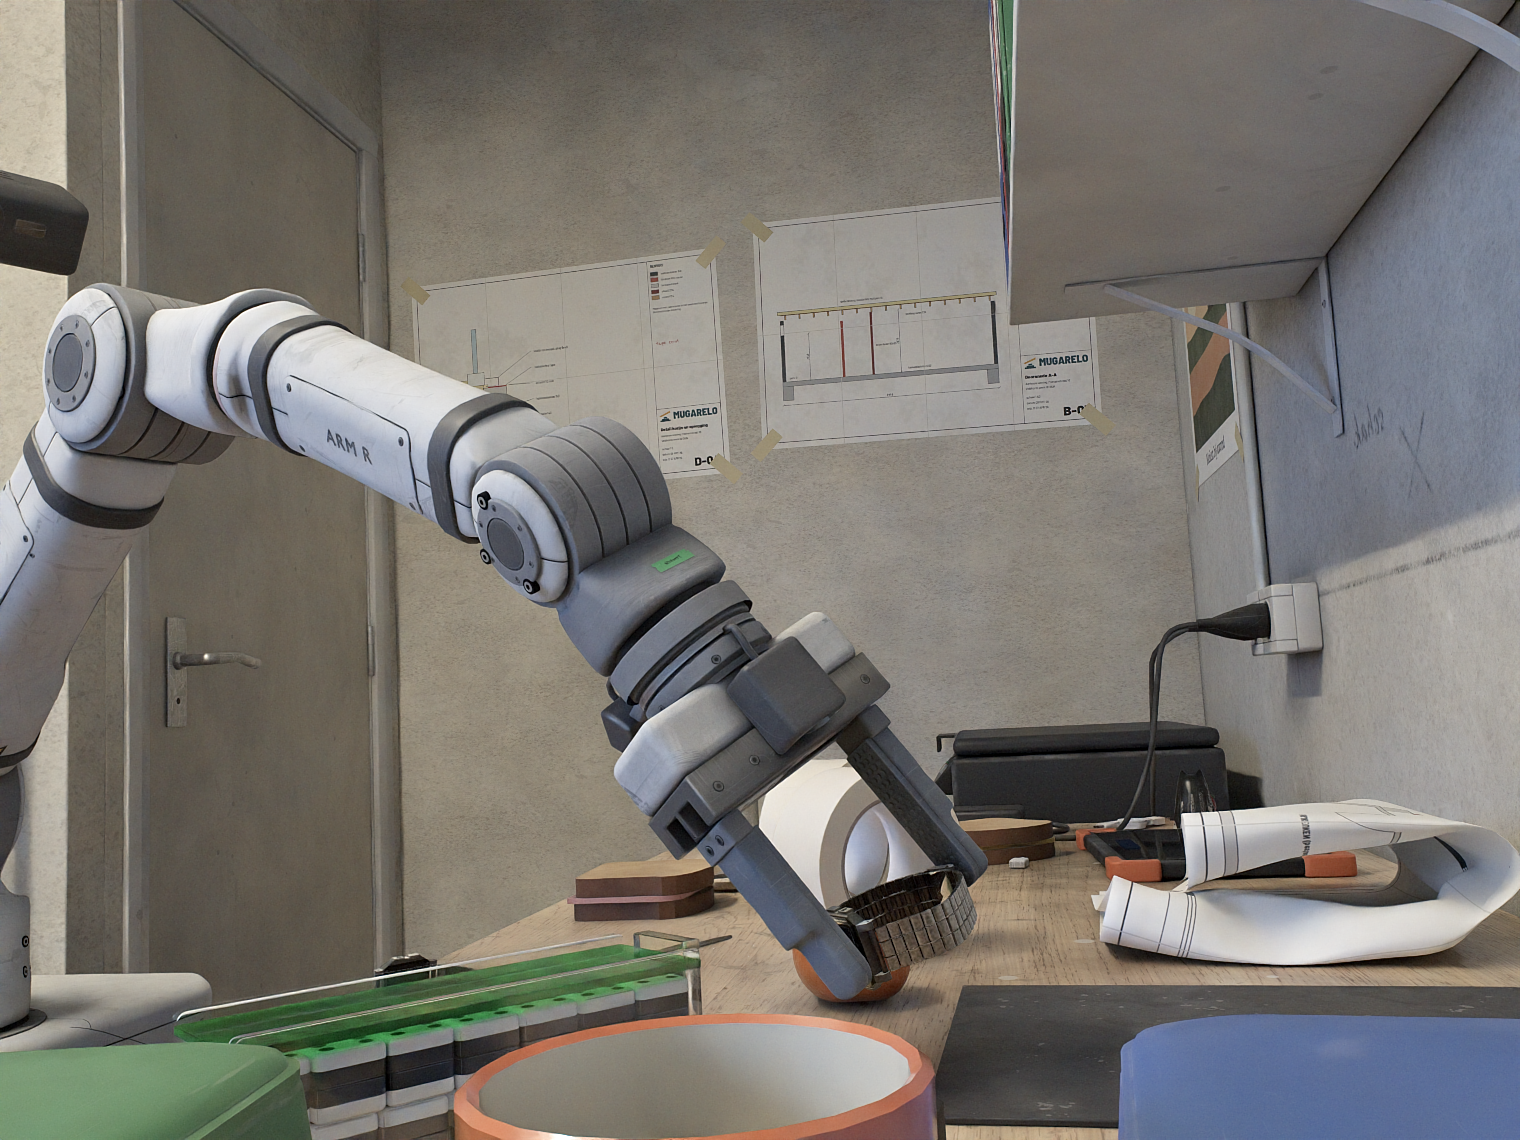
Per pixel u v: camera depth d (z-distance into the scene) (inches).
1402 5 27.31
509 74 102.31
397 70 104.05
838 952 20.65
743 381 96.73
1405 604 43.74
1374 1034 12.58
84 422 30.77
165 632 73.04
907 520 93.64
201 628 76.31
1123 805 69.17
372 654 95.86
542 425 24.55
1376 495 46.09
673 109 99.65
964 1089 21.19
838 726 22.37
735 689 21.54
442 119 102.98
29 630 34.50
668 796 21.38
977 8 96.17
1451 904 29.62
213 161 81.06
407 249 102.50
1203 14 31.64
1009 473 92.67
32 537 33.06
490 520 22.92
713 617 22.12
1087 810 69.43
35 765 64.57
